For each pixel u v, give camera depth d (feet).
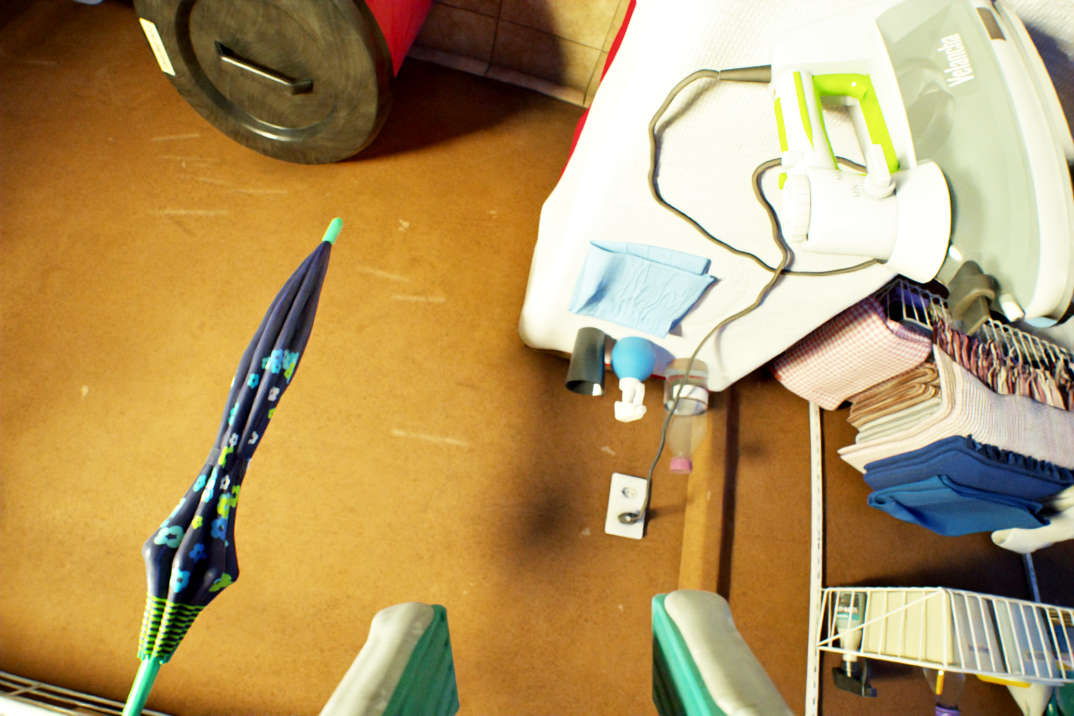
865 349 2.893
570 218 2.146
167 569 1.387
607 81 2.080
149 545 1.363
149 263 2.955
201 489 1.551
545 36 4.057
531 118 4.225
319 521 2.633
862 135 1.146
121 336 2.736
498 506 2.893
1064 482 2.699
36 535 2.225
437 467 2.903
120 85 3.449
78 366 2.603
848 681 2.678
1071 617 2.425
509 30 4.058
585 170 1.984
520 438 3.085
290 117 3.018
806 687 2.826
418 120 3.934
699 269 2.147
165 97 3.497
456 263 3.469
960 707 2.980
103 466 2.440
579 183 2.079
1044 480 2.700
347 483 2.749
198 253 3.064
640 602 2.844
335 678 2.335
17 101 3.184
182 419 2.652
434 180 3.716
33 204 2.910
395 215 3.516
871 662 2.979
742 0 1.112
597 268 2.216
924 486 2.827
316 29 2.322
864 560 3.276
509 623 2.646
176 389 2.706
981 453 2.547
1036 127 0.758
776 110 1.135
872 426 3.326
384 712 0.193
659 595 0.282
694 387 2.823
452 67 4.278
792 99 1.090
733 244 1.988
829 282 2.050
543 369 3.301
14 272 2.710
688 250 2.084
